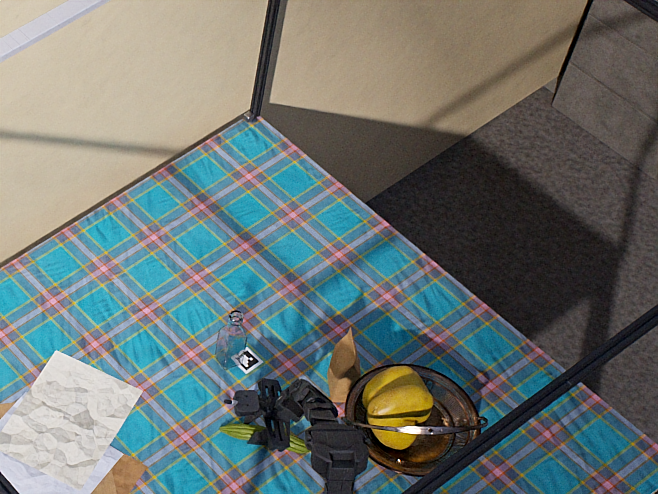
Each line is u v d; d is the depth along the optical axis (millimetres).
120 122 3730
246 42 3860
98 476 3352
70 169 3724
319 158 4540
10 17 3203
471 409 3329
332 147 4547
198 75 3817
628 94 4902
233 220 3770
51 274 3679
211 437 3413
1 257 3784
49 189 3722
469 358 3530
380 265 3686
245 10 3761
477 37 4677
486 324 3584
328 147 4530
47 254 3715
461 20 4536
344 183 4761
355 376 3382
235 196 3814
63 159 3676
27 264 3697
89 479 3348
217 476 3356
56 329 3586
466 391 3479
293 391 3232
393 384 3322
